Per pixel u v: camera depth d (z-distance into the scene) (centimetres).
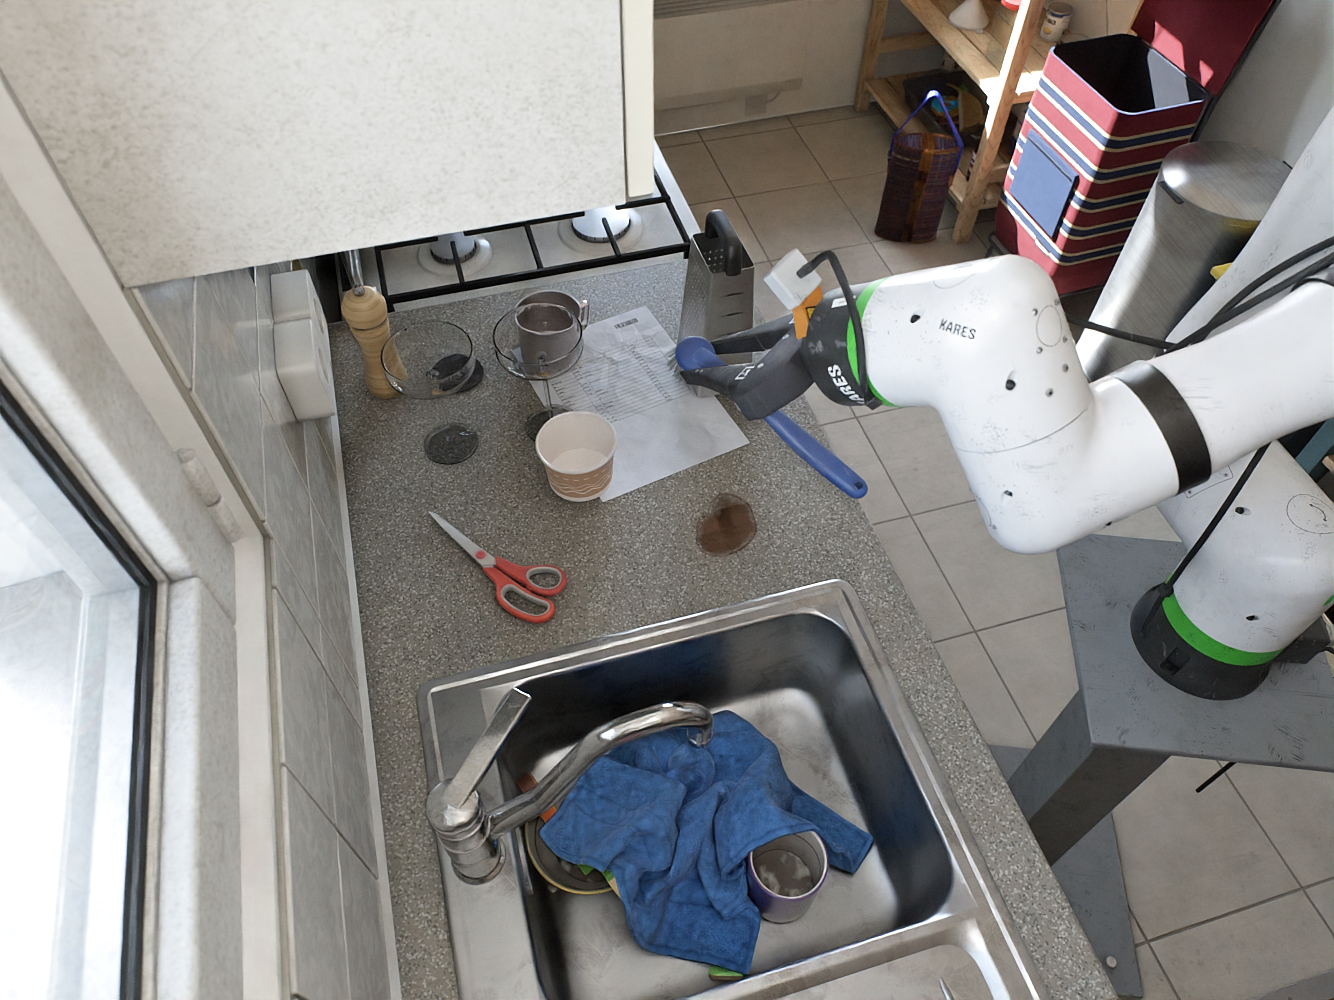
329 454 114.8
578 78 54.7
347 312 115.6
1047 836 155.2
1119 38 240.4
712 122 328.3
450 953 85.5
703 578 109.9
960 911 87.8
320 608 89.2
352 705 93.9
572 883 101.4
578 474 111.3
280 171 54.0
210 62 48.5
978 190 276.5
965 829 92.1
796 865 105.2
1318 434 180.5
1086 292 277.7
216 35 47.6
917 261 285.8
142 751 52.4
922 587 215.6
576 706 108.8
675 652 105.9
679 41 293.4
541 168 58.5
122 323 58.5
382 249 146.7
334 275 171.4
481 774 79.5
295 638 76.8
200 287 71.9
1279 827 183.1
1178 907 174.0
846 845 106.8
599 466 111.0
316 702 79.0
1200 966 168.0
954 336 65.0
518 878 89.4
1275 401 66.9
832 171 313.7
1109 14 263.4
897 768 98.9
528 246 152.5
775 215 299.0
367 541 112.7
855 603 107.6
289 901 60.2
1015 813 93.5
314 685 79.7
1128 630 114.2
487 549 112.2
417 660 103.2
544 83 54.4
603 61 54.4
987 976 84.9
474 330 135.0
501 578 108.4
